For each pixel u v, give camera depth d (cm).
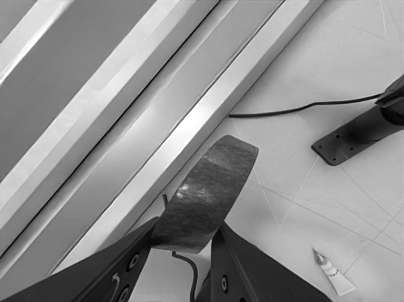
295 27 21.6
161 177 20.5
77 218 20.5
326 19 23.3
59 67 13.3
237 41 21.1
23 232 24.1
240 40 21.3
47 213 24.0
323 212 22.1
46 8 11.5
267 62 22.0
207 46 19.4
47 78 13.2
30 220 23.4
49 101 14.1
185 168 23.3
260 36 20.1
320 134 22.6
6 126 13.1
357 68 22.7
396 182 21.8
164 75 24.0
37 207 22.9
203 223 5.1
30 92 12.9
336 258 21.8
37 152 24.8
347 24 23.1
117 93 21.2
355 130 20.0
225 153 5.8
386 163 22.0
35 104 13.6
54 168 21.3
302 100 22.9
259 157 22.9
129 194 20.0
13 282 19.8
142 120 19.3
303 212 22.2
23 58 11.6
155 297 22.7
